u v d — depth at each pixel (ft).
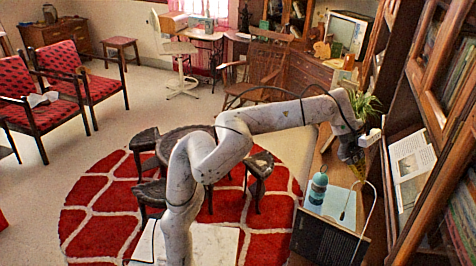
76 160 9.612
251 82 13.722
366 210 4.724
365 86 8.545
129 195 8.405
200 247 4.028
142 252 3.913
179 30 13.750
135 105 13.000
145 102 13.295
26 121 8.898
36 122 8.852
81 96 10.037
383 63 6.042
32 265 6.510
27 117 8.422
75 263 6.556
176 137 8.302
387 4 7.280
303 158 10.402
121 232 7.333
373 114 6.161
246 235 7.464
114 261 6.660
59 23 15.014
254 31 12.188
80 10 16.829
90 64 16.807
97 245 6.987
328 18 11.834
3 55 13.992
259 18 13.840
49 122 9.071
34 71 10.137
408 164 3.591
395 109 4.225
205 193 3.411
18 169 9.078
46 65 10.629
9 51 12.966
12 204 7.912
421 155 3.543
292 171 9.754
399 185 3.430
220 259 3.893
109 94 11.388
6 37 13.959
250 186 8.370
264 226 7.739
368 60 9.120
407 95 4.081
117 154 9.954
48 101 9.630
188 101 13.639
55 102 9.874
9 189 8.362
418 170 3.394
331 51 11.376
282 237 7.488
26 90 9.961
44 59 10.542
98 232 7.298
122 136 10.919
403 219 2.991
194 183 2.932
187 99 13.807
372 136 2.777
